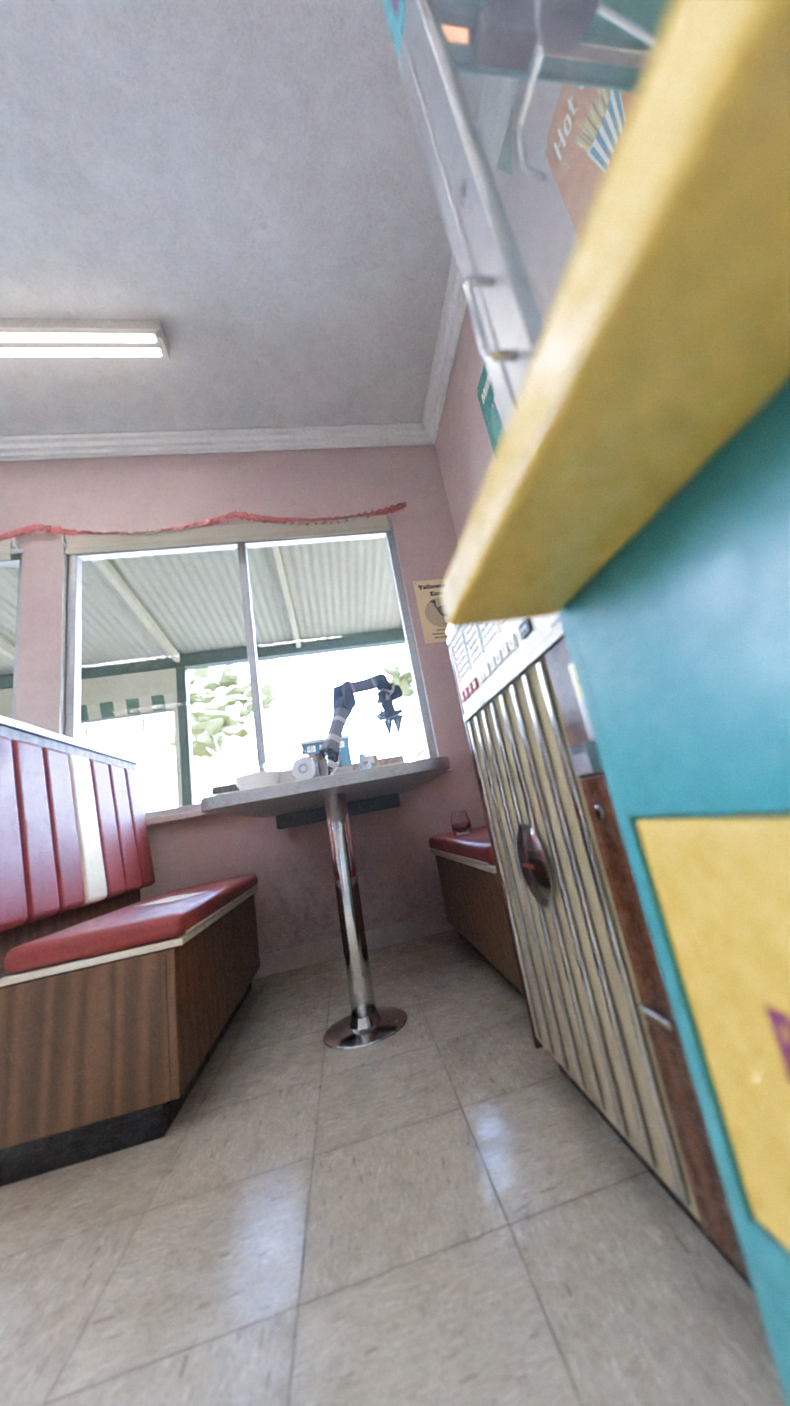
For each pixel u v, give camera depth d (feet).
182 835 7.606
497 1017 4.368
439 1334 1.835
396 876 7.902
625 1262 1.968
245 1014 5.717
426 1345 1.806
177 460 9.630
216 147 5.789
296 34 5.085
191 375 8.477
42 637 8.197
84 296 7.018
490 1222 2.275
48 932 4.753
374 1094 3.525
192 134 5.647
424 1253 2.182
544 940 3.013
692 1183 1.827
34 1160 3.358
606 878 2.168
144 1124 3.505
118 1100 3.499
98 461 9.358
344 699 6.375
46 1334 2.147
